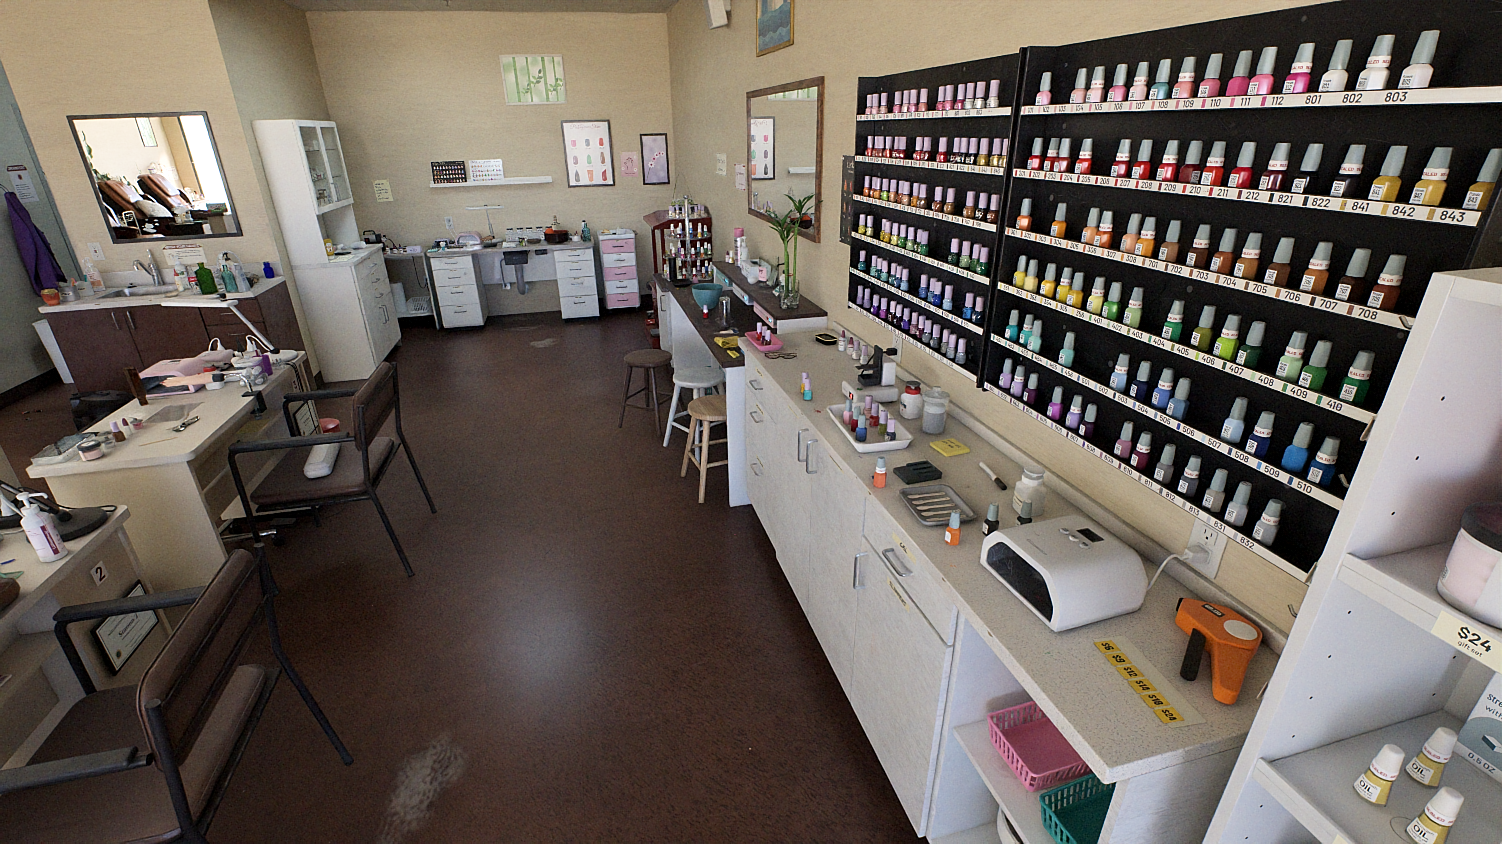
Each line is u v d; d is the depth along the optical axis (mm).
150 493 2280
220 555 2424
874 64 2313
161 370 2736
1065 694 1045
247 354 3188
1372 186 867
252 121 4373
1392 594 644
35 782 1173
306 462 2732
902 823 1792
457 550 3018
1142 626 1182
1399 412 618
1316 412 1015
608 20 6127
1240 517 1118
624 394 4156
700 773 1947
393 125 6045
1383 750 743
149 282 4445
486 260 6539
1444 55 810
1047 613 1203
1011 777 1358
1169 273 1167
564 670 2332
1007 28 1616
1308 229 995
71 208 4194
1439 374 609
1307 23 960
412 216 6374
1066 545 1235
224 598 1489
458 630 2529
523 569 2878
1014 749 1339
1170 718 994
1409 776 790
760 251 4018
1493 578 586
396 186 6243
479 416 4448
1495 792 765
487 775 1951
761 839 1760
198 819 1390
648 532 3127
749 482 3103
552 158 6470
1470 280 555
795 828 1786
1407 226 872
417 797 1886
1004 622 1200
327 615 2619
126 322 4072
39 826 1329
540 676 2308
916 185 2056
